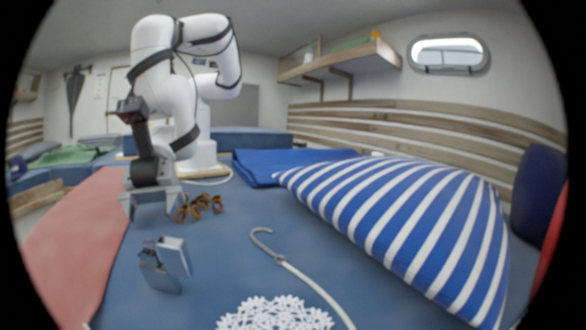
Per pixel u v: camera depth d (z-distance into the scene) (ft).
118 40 1.975
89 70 2.048
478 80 1.021
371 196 0.661
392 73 2.172
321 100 3.677
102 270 0.308
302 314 0.396
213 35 0.850
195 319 0.322
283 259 0.659
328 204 0.763
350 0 1.709
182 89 0.834
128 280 0.350
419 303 0.358
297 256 0.682
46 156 0.780
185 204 1.005
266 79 4.625
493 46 0.635
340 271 0.592
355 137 2.968
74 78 1.738
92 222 0.521
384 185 0.691
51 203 0.744
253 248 0.711
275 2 1.987
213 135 2.366
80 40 1.049
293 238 0.810
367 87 2.646
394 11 1.643
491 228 0.280
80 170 1.240
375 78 2.472
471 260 0.243
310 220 0.987
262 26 2.803
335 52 2.302
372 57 1.923
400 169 0.802
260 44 3.714
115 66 2.534
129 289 0.317
